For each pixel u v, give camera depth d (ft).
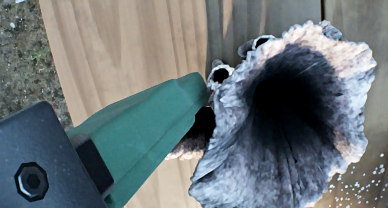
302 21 0.565
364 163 0.704
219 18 0.569
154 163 0.240
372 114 0.645
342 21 0.560
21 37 3.095
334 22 0.562
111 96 0.643
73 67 0.617
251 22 0.570
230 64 0.607
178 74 0.619
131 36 0.587
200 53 0.599
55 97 3.397
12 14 2.983
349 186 0.736
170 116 0.276
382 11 0.545
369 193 0.747
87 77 0.626
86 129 0.216
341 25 0.563
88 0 0.558
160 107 0.268
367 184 0.733
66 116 3.499
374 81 0.611
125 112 0.225
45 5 0.562
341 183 0.731
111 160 0.194
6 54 3.180
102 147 0.192
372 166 0.708
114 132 0.206
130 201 0.768
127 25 0.578
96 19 0.574
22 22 3.023
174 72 0.617
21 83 3.331
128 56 0.605
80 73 0.622
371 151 0.688
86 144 0.175
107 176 0.182
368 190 0.742
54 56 0.607
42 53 3.173
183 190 0.746
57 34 0.587
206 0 0.555
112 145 0.200
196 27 0.577
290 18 0.563
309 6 0.551
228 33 0.580
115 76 0.624
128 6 0.563
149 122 0.245
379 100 0.630
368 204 0.765
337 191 0.743
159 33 0.584
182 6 0.561
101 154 0.189
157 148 0.248
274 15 0.562
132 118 0.228
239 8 0.559
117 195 0.193
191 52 0.599
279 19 0.565
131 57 0.606
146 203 0.769
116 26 0.579
